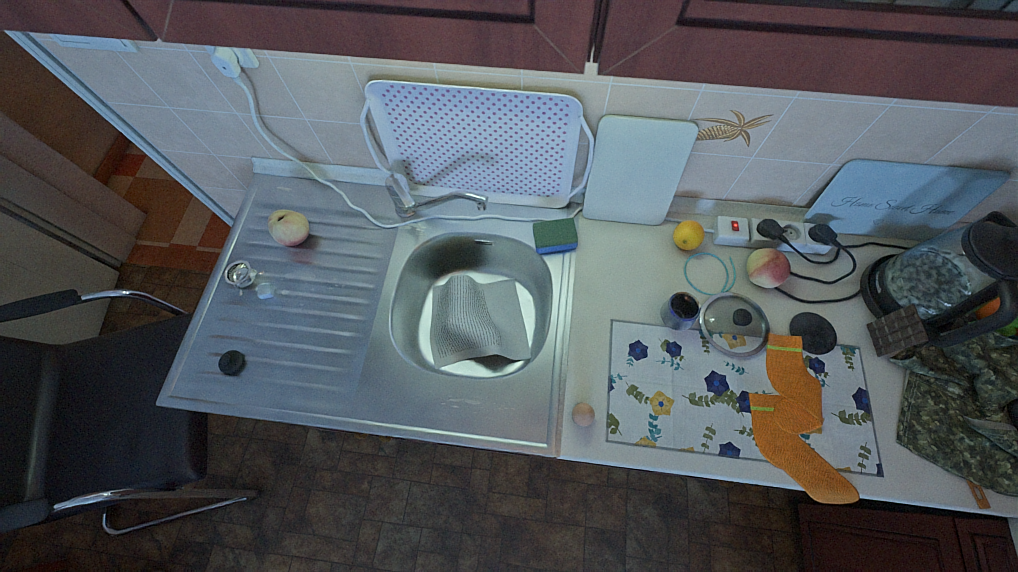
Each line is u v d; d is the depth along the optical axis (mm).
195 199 2102
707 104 783
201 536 1546
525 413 872
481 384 896
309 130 977
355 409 880
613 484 1591
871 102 739
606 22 344
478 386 894
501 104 833
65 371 1284
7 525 959
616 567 1491
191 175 1206
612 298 960
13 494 1122
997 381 831
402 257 1012
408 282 1043
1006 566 828
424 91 829
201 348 936
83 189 1781
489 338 1021
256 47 404
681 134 836
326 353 929
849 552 1221
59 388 1264
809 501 1560
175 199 2104
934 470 817
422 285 1114
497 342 1026
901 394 871
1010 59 330
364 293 983
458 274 1087
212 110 956
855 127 789
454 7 350
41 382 1252
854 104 746
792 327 921
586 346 919
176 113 979
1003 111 724
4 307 1161
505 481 1600
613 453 837
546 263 1001
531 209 1057
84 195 1787
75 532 1557
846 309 942
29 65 1799
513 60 383
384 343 932
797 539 1515
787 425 844
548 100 813
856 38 331
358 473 1618
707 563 1491
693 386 882
